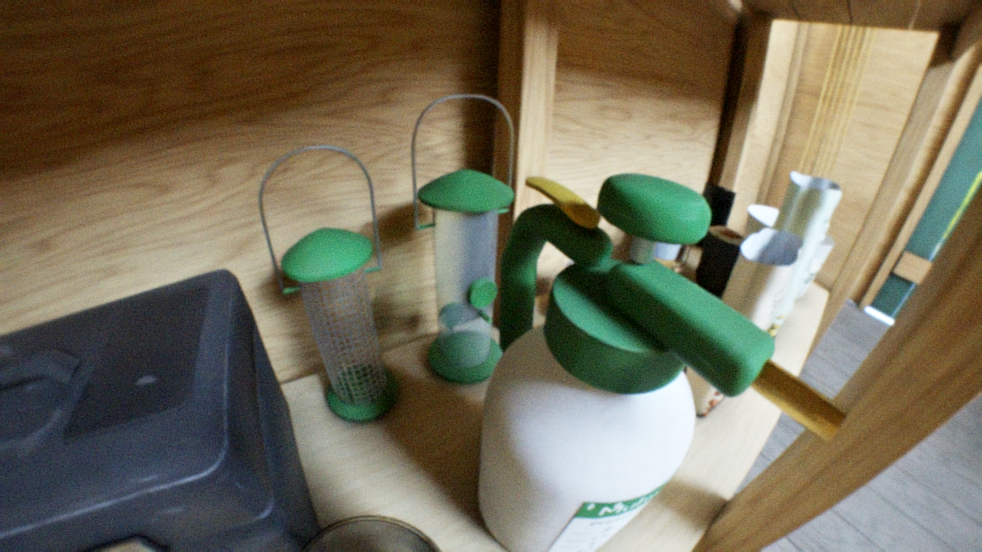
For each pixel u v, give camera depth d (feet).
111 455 0.305
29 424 0.298
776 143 3.430
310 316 0.933
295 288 0.852
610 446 0.435
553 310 0.489
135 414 0.366
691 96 1.944
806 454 0.471
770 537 0.539
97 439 0.317
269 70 0.793
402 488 0.872
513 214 1.214
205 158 0.802
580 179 1.714
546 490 0.467
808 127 3.047
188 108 0.708
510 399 0.538
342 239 0.825
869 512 1.072
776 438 1.636
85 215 0.635
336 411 1.050
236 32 0.684
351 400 1.069
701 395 1.033
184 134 0.733
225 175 0.861
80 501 0.247
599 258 0.515
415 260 1.411
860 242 1.566
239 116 0.807
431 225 0.983
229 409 0.458
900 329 0.339
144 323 0.553
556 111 1.428
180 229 0.840
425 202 0.916
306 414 1.066
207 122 0.759
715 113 2.230
